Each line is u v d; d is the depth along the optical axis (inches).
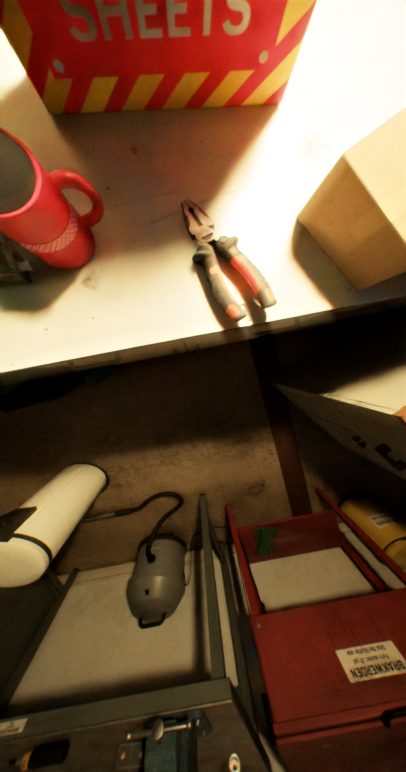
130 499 55.61
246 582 37.59
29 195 8.27
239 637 39.57
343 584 46.46
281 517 59.66
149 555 48.74
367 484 58.02
